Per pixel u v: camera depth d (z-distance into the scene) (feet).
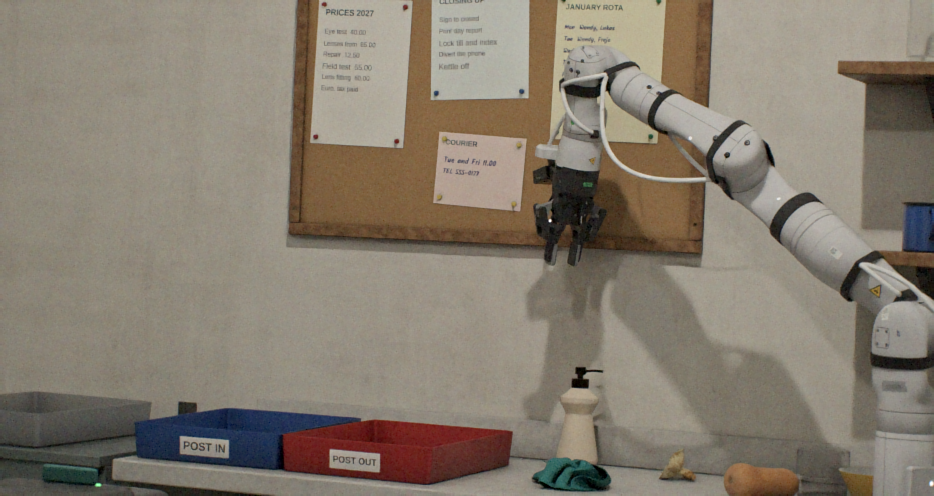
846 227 10.390
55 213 13.666
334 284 12.901
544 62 12.336
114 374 13.494
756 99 11.900
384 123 12.720
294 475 11.129
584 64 11.248
